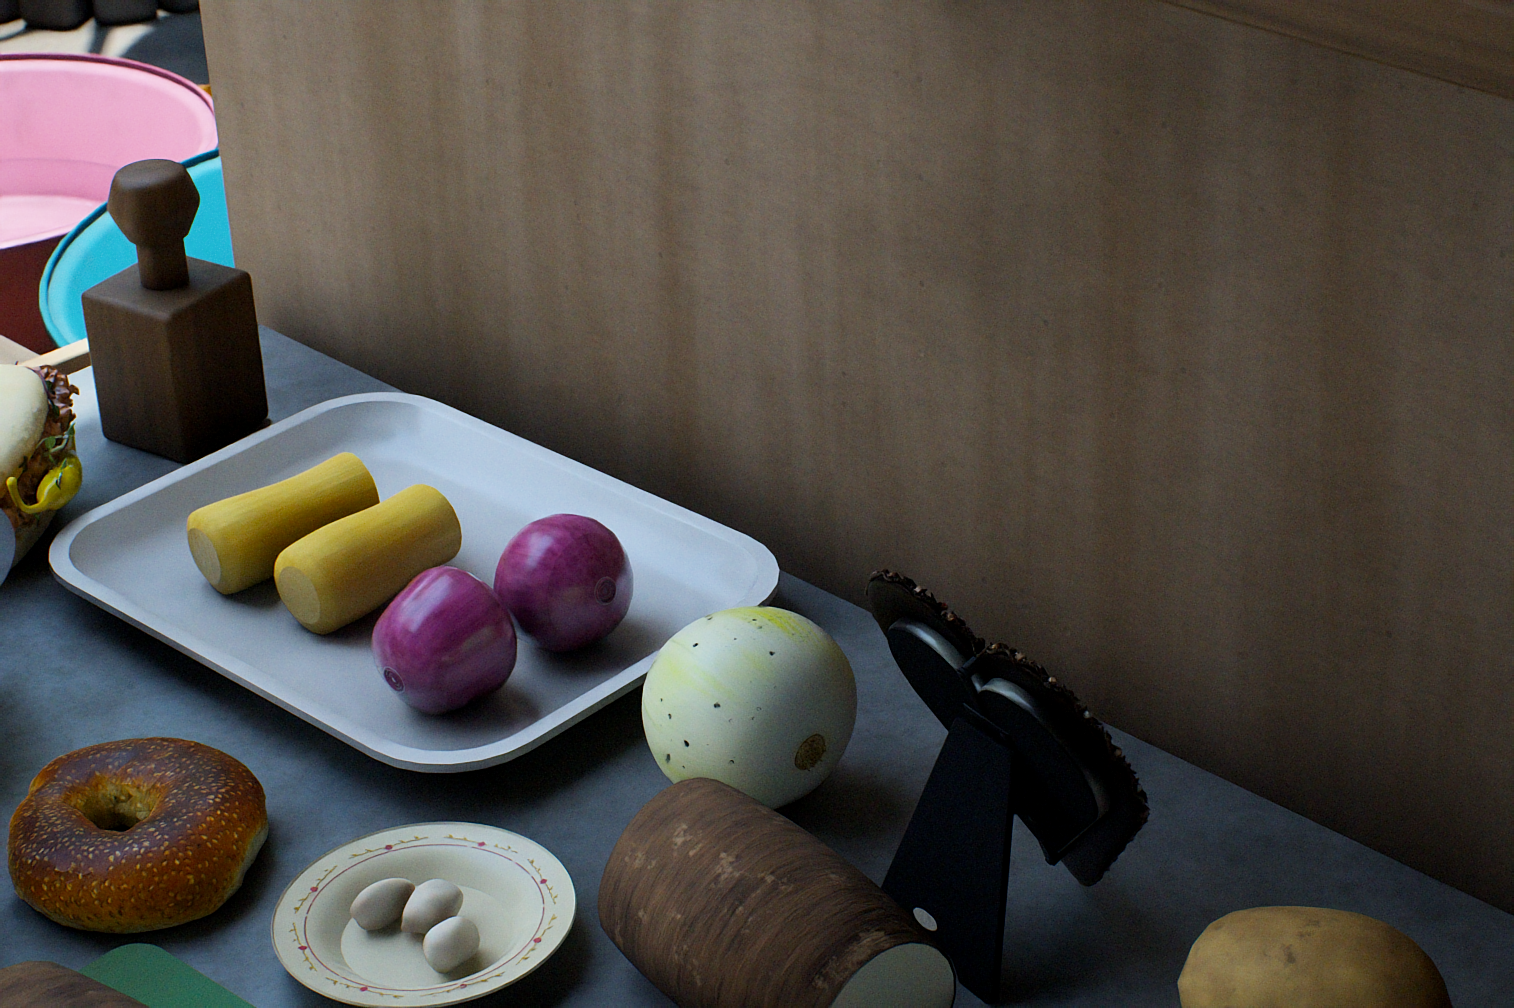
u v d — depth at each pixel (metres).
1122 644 1.156
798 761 1.074
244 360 1.365
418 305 1.412
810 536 1.267
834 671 1.080
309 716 1.133
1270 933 0.948
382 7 1.344
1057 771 0.973
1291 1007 0.934
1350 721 1.085
